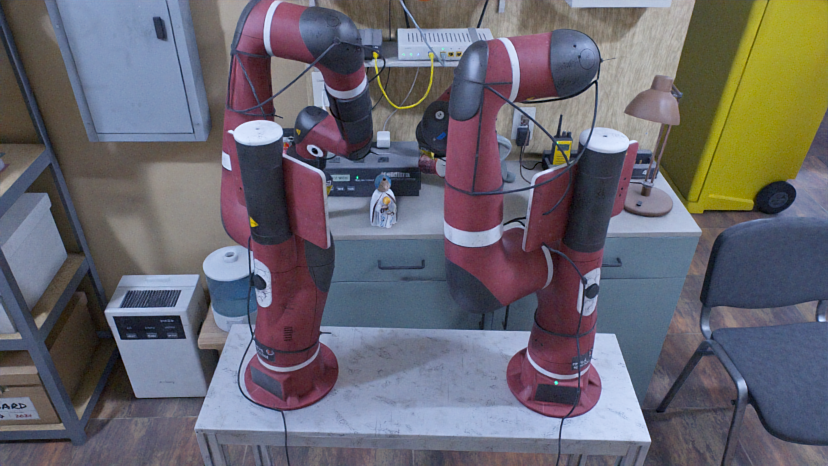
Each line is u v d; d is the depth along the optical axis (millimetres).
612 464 2225
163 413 2382
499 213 1097
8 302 1869
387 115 2047
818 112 3215
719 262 2021
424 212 1892
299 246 1240
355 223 1840
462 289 1162
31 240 2065
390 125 2068
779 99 3169
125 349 2271
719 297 2086
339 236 1795
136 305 2193
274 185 1105
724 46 3113
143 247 2344
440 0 1841
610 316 2010
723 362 1957
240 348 1491
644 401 2453
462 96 989
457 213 1085
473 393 1389
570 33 999
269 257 1185
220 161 2145
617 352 1494
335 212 1886
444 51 1735
